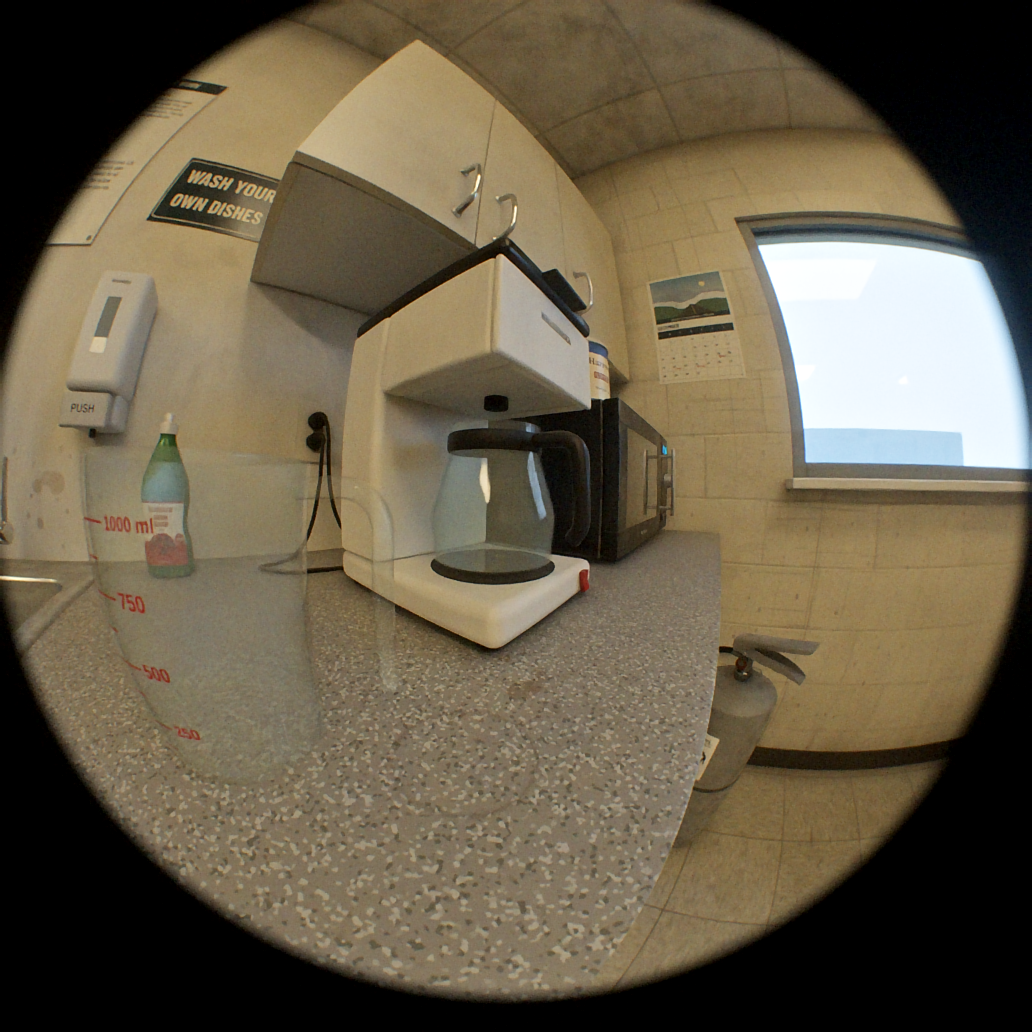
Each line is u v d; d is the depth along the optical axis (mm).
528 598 238
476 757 106
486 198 379
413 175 263
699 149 625
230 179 218
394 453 318
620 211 933
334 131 157
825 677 468
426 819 66
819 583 549
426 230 326
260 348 387
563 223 610
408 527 335
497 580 263
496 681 175
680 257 806
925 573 278
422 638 229
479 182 304
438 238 346
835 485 483
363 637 217
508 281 212
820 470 583
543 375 260
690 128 560
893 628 333
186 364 281
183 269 227
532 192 496
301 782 67
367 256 364
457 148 312
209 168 166
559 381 287
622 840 54
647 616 271
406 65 169
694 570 418
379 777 84
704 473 814
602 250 844
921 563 296
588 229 756
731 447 758
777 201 497
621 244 951
